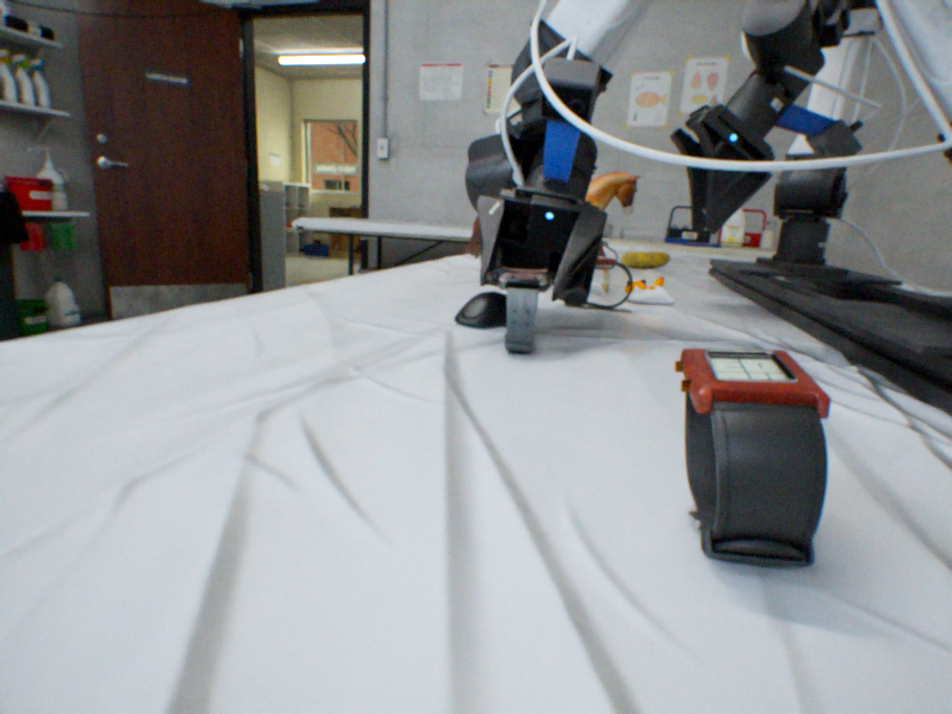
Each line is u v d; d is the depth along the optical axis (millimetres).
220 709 108
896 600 152
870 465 240
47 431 225
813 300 484
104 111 3435
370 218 3839
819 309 510
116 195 3570
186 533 162
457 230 2758
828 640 136
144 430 232
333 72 8380
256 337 388
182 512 173
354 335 423
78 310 3638
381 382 315
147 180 3647
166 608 131
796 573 161
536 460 226
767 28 547
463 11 3372
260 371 320
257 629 129
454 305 584
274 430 239
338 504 183
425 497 188
